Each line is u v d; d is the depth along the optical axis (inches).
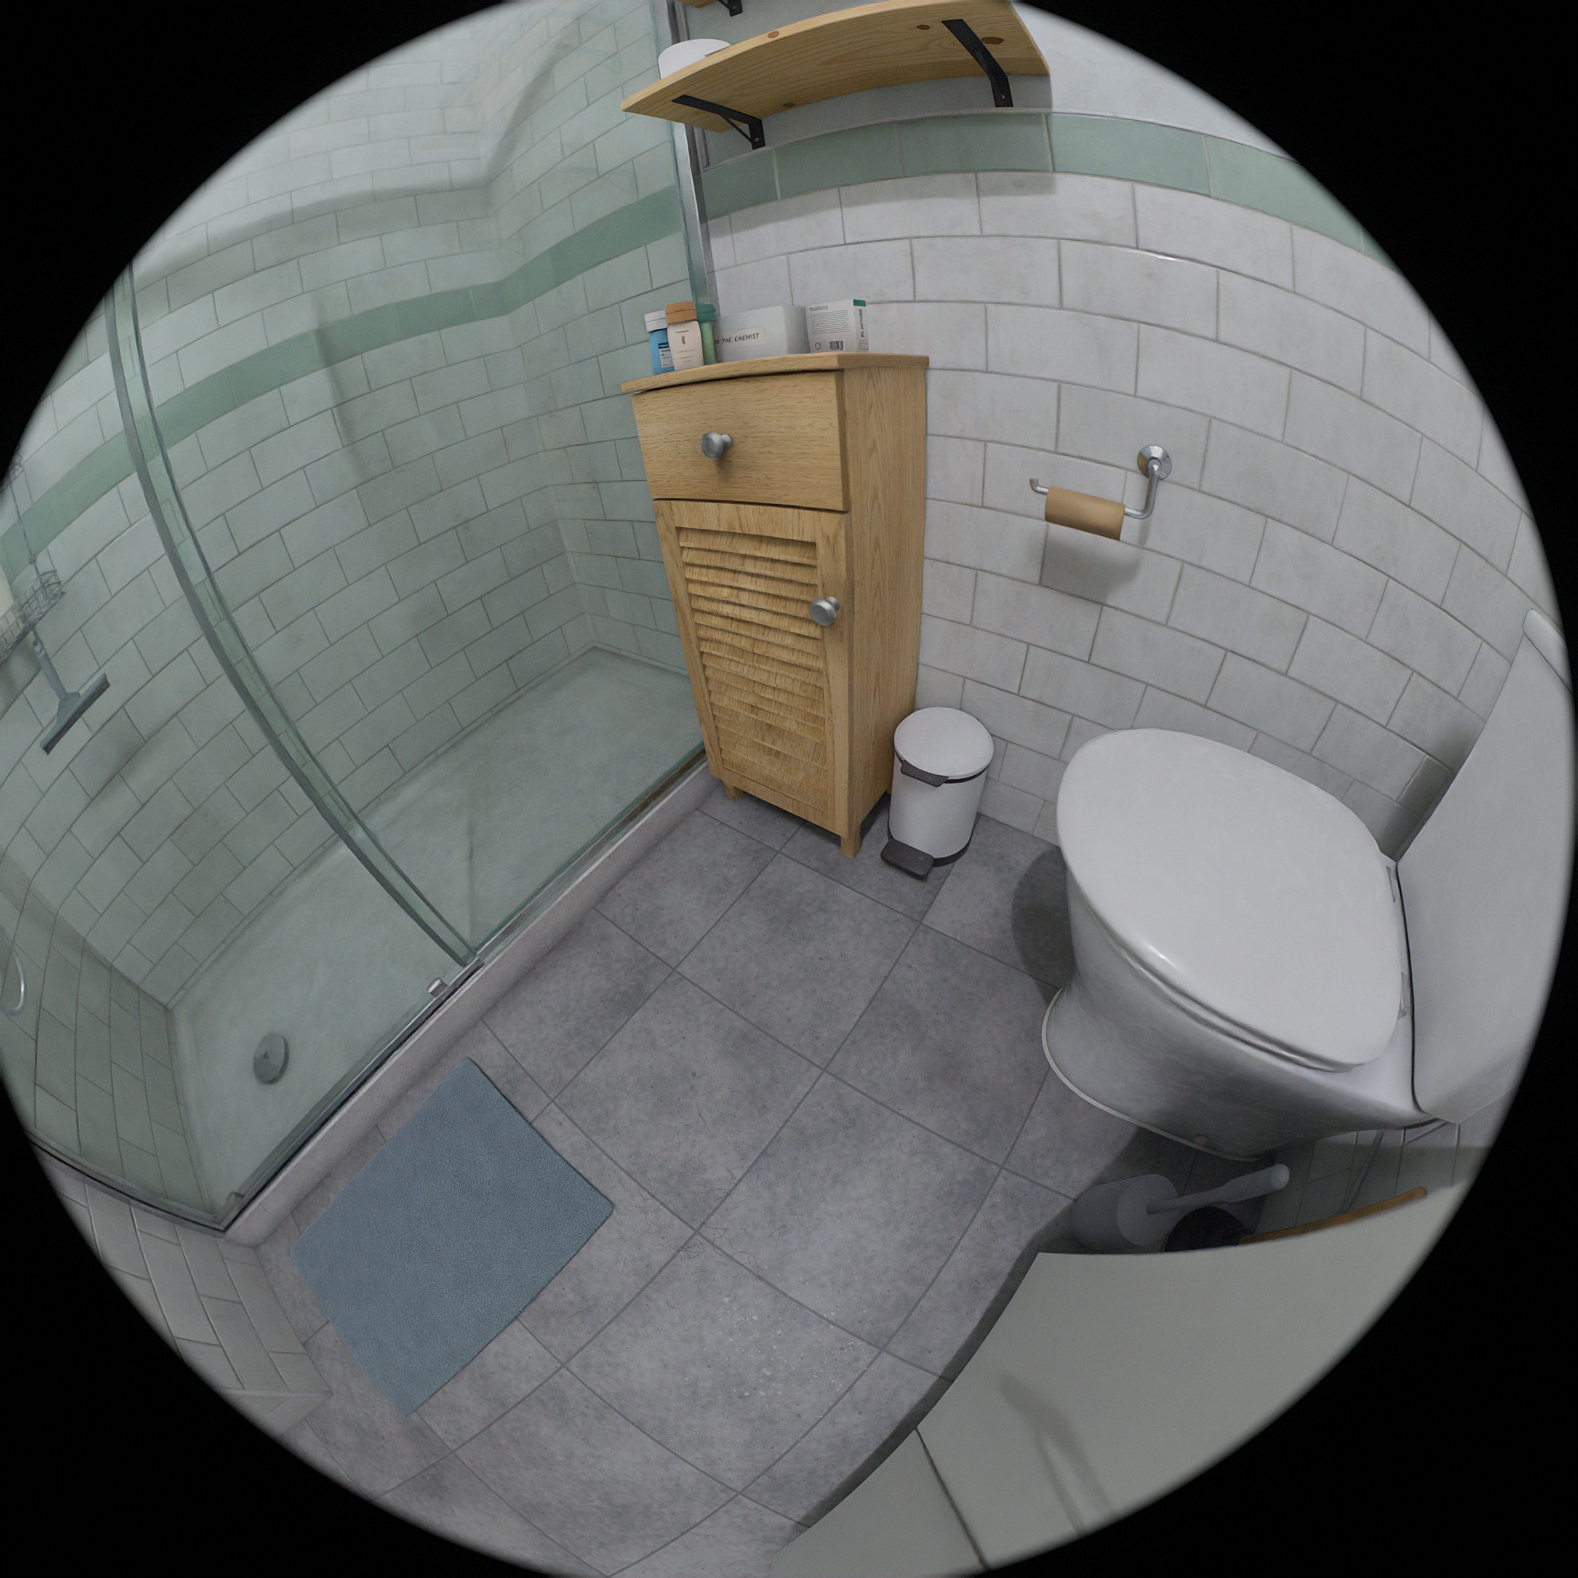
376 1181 22.22
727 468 23.15
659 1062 29.38
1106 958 15.71
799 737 33.26
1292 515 14.62
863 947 33.80
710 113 13.21
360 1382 10.94
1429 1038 6.81
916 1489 6.11
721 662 33.26
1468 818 7.84
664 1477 10.15
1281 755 21.38
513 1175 23.68
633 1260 20.50
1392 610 12.41
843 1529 5.41
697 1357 16.24
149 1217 8.60
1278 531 15.64
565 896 35.50
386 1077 25.88
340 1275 16.52
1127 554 22.30
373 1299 15.93
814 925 35.48
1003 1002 29.46
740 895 37.95
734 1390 14.70
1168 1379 3.90
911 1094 26.34
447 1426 10.44
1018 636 29.81
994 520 26.18
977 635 31.67
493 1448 10.00
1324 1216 9.42
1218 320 11.39
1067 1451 3.98
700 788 44.28
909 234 17.12
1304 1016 9.68
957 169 12.92
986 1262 18.47
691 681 36.13
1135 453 18.72
